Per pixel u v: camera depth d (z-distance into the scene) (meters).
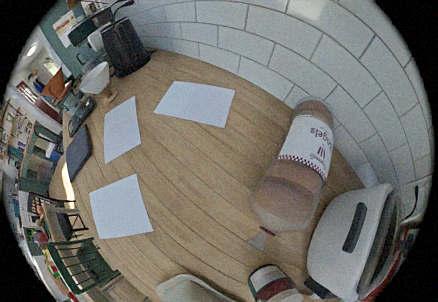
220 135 0.246
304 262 0.147
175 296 0.096
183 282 0.132
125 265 0.141
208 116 0.259
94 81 0.184
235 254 0.168
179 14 0.199
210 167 0.223
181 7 0.173
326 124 0.143
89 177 0.206
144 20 0.256
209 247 0.173
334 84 0.141
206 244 0.175
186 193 0.207
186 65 0.334
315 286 0.079
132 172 0.217
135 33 0.239
